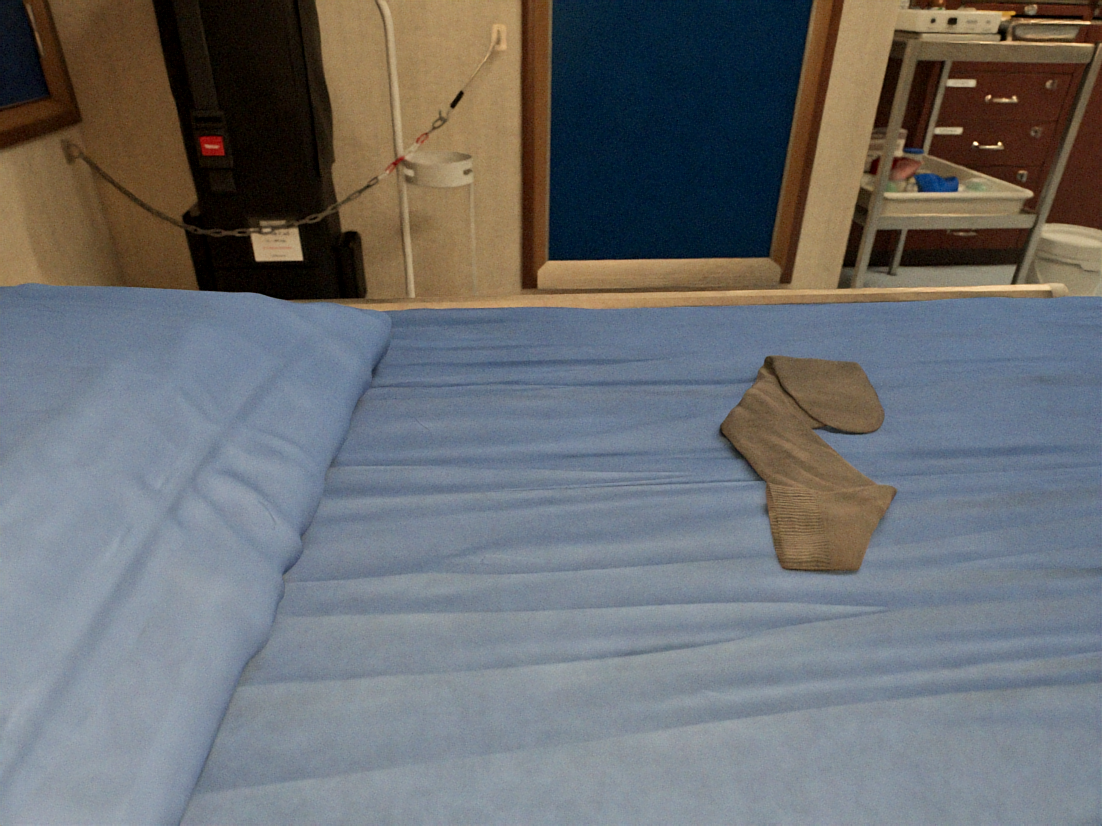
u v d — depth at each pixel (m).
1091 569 0.406
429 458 0.488
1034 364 0.636
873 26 1.772
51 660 0.244
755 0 1.724
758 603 0.378
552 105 1.790
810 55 1.785
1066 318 0.732
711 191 1.941
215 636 0.295
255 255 1.594
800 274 2.079
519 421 0.531
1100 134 2.613
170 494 0.322
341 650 0.346
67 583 0.265
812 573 0.399
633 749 0.303
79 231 1.678
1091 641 0.360
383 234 1.892
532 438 0.509
